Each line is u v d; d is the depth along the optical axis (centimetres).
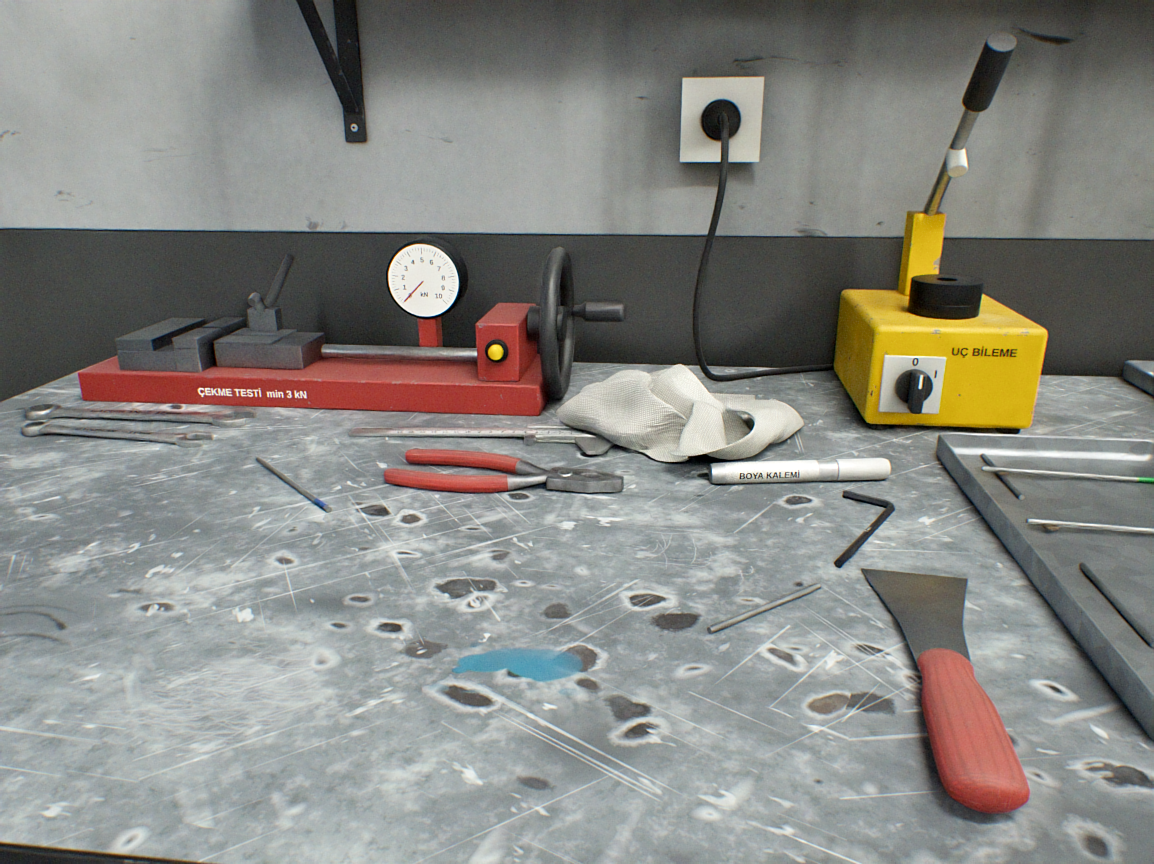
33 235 104.3
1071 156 87.6
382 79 93.3
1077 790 34.5
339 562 53.0
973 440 68.9
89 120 98.8
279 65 94.2
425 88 93.1
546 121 92.7
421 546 54.9
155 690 40.9
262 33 93.3
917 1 84.7
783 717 38.8
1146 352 93.0
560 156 93.7
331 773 35.6
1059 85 85.6
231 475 66.4
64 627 46.2
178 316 105.5
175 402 83.6
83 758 36.5
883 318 74.7
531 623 46.3
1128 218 88.8
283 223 100.0
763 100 89.4
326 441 73.6
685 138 87.3
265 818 33.3
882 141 89.3
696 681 41.4
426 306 86.3
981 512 58.2
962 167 73.5
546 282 76.0
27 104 99.0
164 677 41.9
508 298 99.7
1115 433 74.5
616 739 37.5
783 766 35.9
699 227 94.4
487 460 66.7
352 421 78.6
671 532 56.7
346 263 100.7
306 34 92.7
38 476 66.4
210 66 95.1
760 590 49.5
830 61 87.4
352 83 93.3
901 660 42.9
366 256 100.1
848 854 31.5
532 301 99.5
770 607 47.3
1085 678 41.5
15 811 33.7
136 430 76.5
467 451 67.5
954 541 55.2
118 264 104.2
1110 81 84.9
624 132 92.1
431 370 83.8
